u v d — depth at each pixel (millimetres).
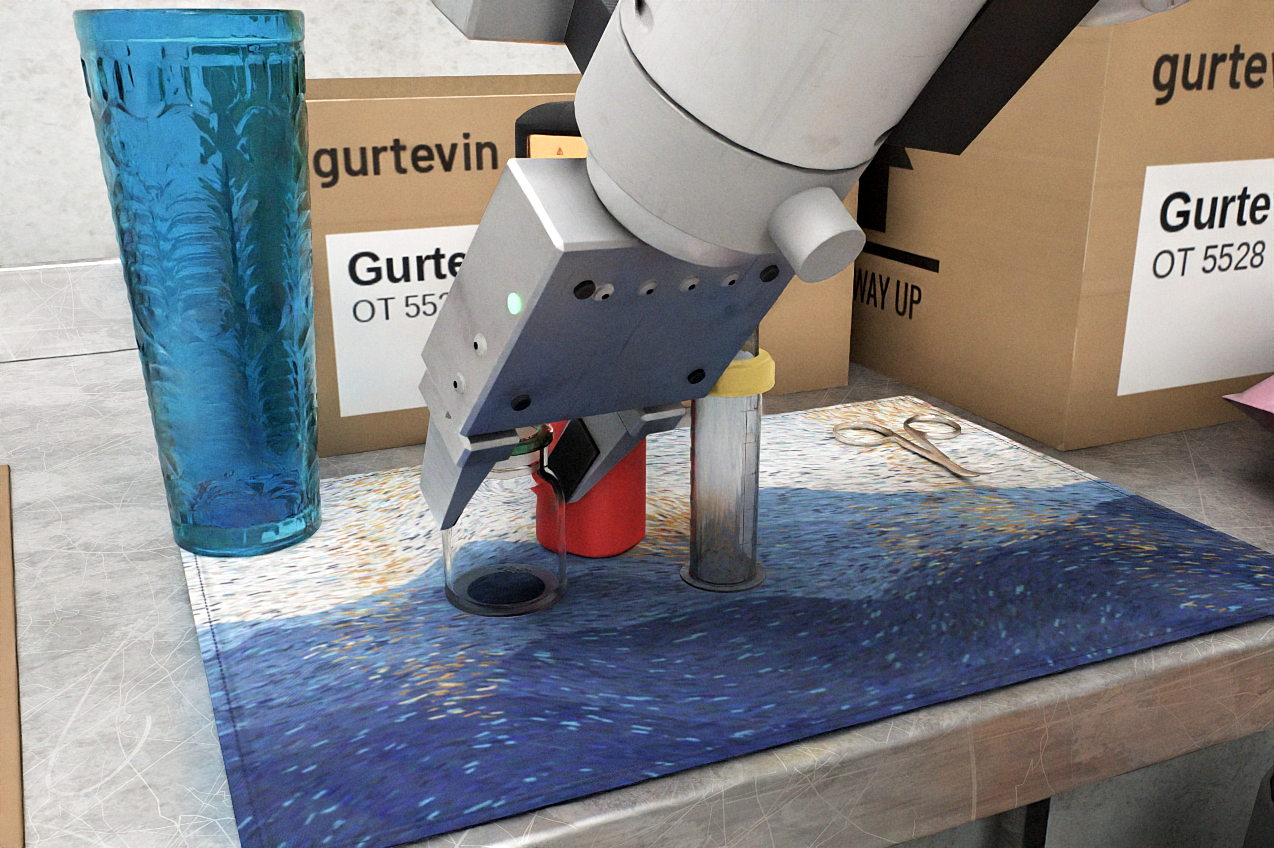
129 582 462
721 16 262
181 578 465
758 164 281
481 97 575
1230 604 438
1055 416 600
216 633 419
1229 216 599
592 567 469
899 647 408
